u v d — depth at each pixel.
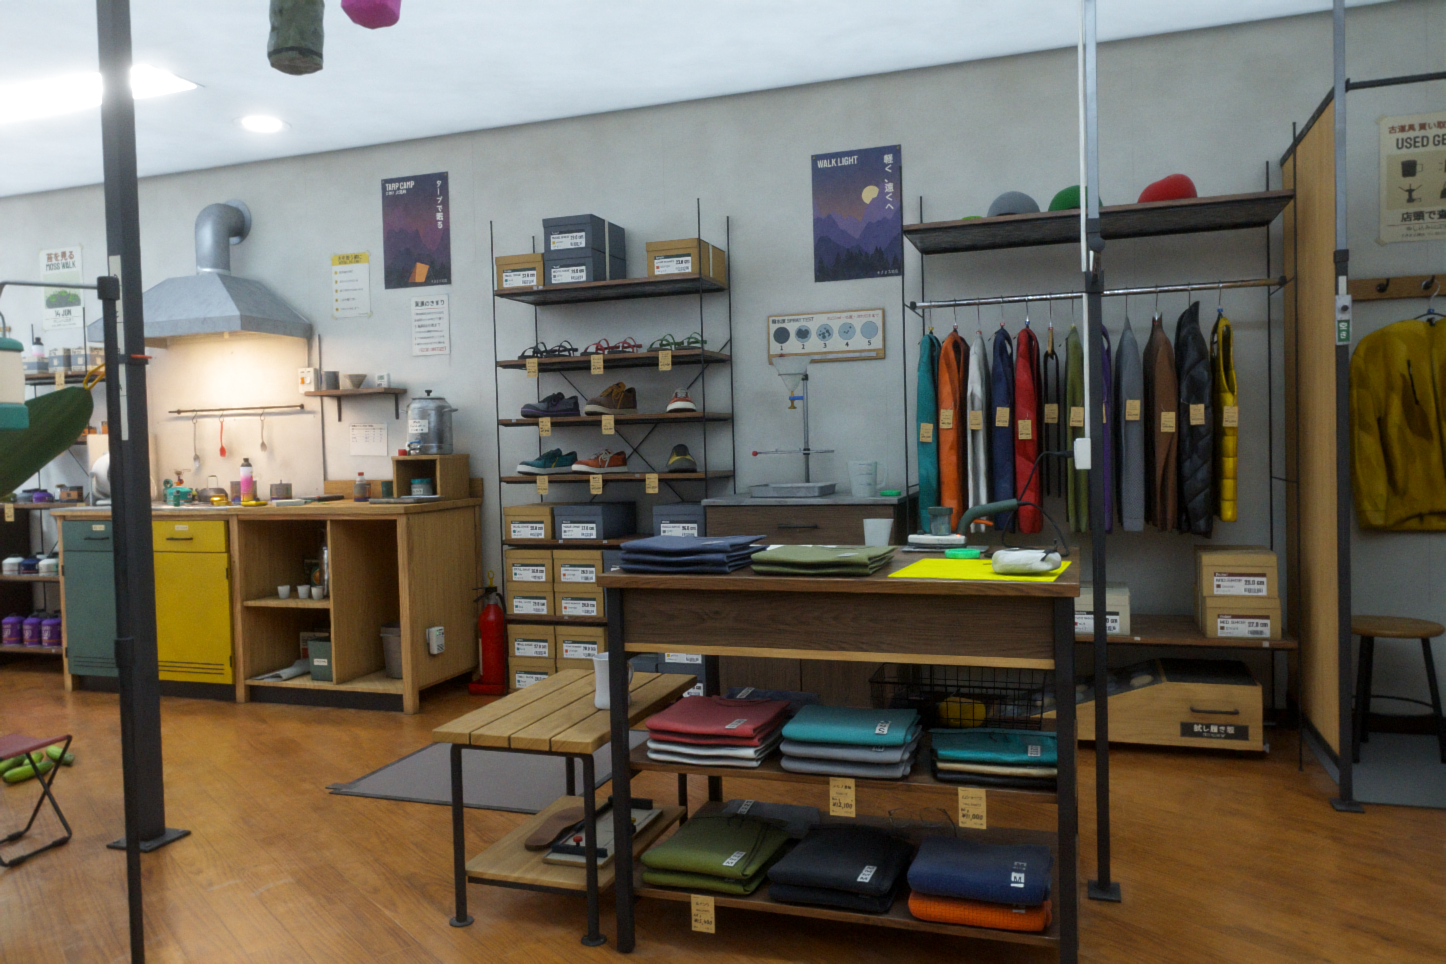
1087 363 2.416
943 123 4.071
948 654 1.992
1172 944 2.195
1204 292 3.795
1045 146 3.953
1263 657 3.776
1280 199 3.271
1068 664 1.908
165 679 4.682
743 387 4.374
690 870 2.194
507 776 3.431
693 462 4.139
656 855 2.234
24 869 2.767
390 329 4.927
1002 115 3.999
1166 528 3.438
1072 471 3.470
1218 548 3.560
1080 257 3.927
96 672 4.814
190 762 3.699
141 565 2.905
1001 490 3.553
